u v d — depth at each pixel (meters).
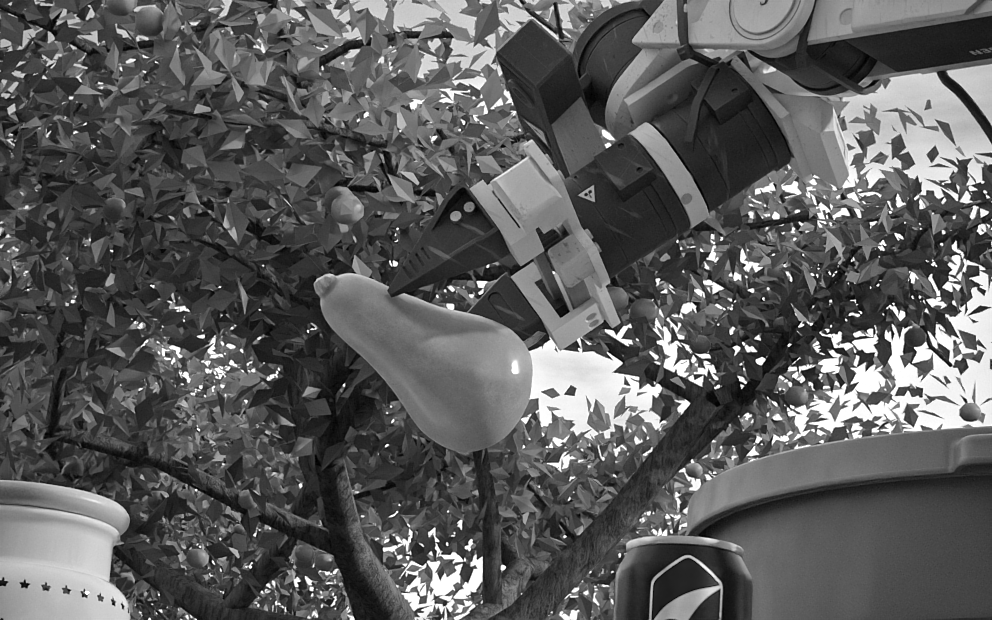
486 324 1.368
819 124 1.346
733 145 1.363
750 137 1.364
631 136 1.377
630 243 1.364
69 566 1.304
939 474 2.052
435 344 1.349
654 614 1.167
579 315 1.408
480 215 1.335
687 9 1.367
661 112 1.400
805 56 1.326
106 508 1.318
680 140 1.363
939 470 2.052
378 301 1.344
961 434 2.053
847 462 2.105
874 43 1.320
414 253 1.341
